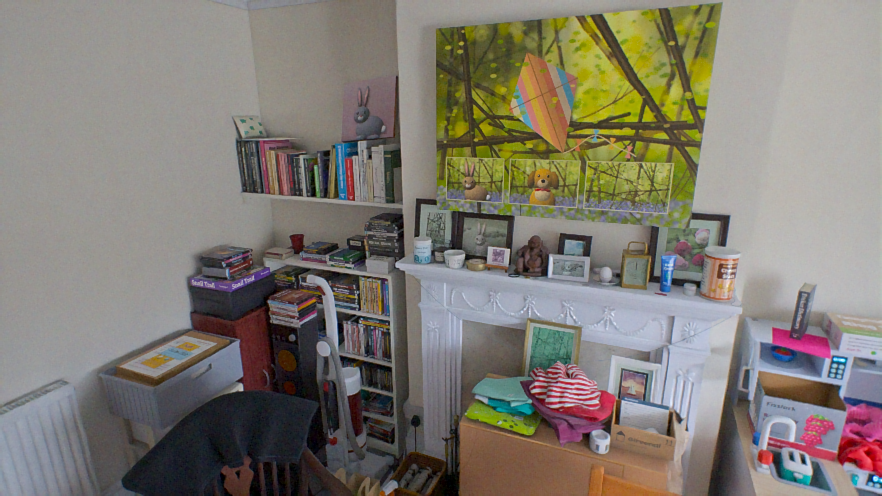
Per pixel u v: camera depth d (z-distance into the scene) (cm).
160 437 208.8
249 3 246.9
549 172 174.4
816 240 176.5
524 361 189.8
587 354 190.7
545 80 167.1
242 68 250.6
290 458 161.1
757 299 189.3
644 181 162.3
